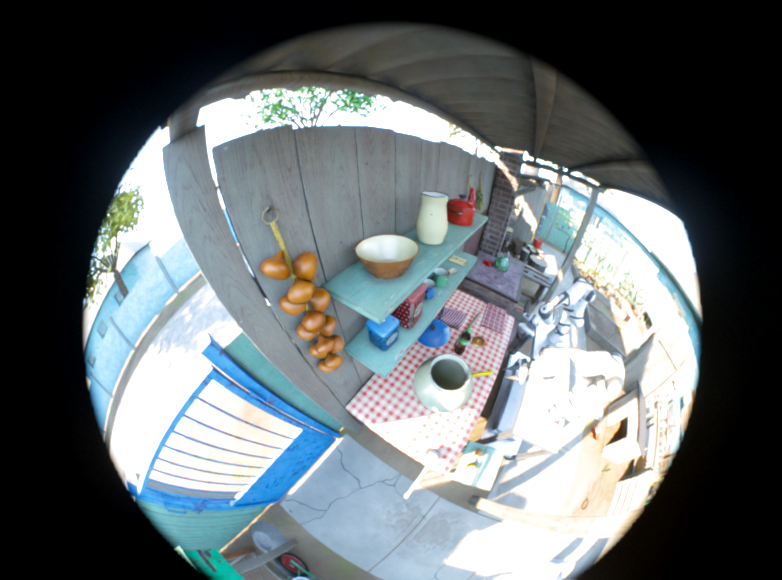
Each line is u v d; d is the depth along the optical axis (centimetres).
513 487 114.1
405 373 119.2
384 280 51.7
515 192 147.4
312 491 120.2
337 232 46.1
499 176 145.3
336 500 117.1
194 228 16.3
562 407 75.5
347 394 101.5
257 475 71.8
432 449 83.7
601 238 314.8
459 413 101.5
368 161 38.9
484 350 128.7
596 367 48.1
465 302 160.0
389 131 35.7
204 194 14.5
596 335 206.8
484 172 118.0
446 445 90.1
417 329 81.6
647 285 209.5
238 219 23.4
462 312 148.5
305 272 35.8
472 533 90.0
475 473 99.8
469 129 64.3
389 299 46.7
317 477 129.9
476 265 205.7
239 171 17.5
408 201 63.3
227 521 50.5
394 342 76.5
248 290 32.6
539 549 50.0
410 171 53.9
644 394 79.7
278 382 70.5
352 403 106.7
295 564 52.1
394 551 84.1
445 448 89.0
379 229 59.5
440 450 88.5
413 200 65.4
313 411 105.3
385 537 94.7
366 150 35.8
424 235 63.3
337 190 38.1
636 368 91.0
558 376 111.8
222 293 27.3
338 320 66.7
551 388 106.4
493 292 181.0
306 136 22.3
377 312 44.0
